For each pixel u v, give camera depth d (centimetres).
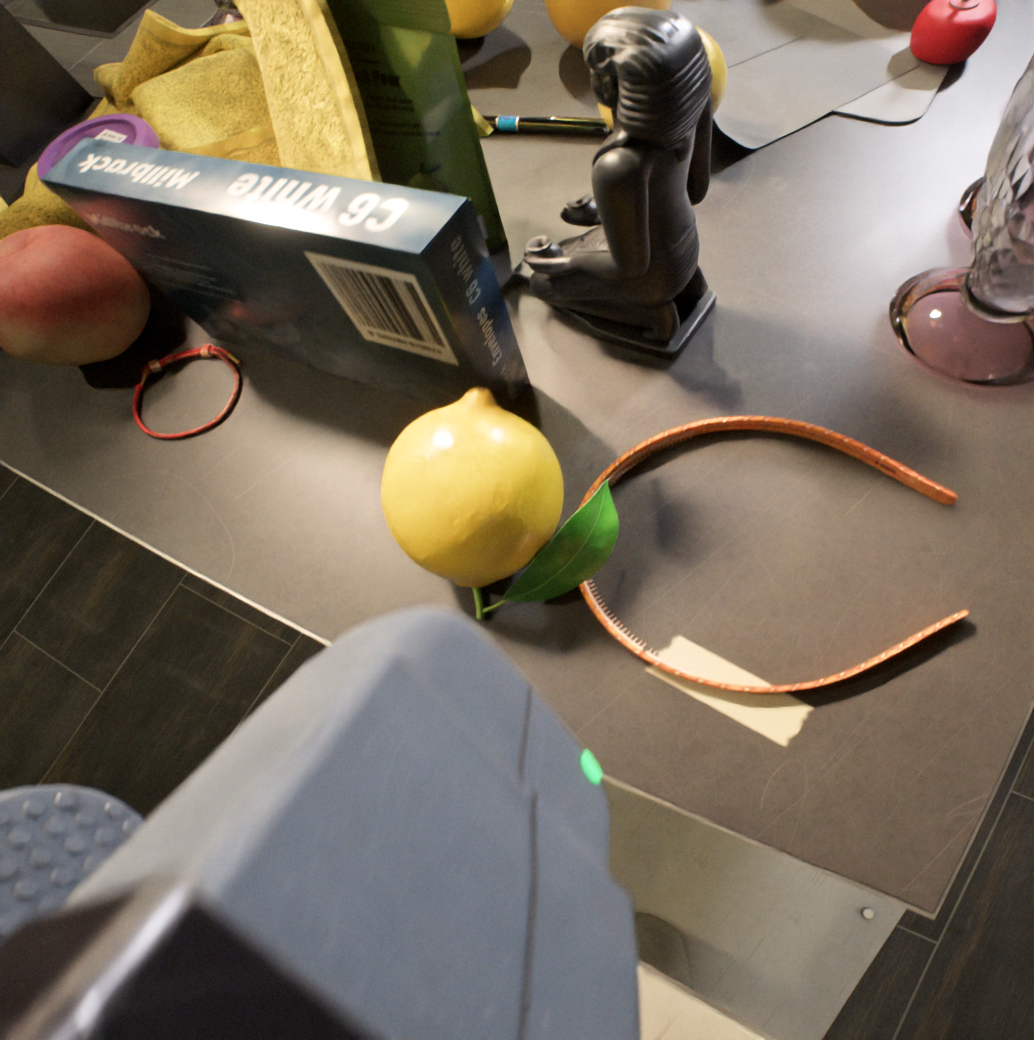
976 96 32.7
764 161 32.7
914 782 21.5
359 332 24.7
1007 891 91.4
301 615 26.9
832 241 30.2
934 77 33.3
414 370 26.3
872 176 31.5
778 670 23.6
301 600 27.1
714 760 22.8
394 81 23.5
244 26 34.9
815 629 24.0
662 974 31.9
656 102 16.6
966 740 21.7
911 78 33.5
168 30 33.1
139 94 32.8
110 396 32.8
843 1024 88.0
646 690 24.0
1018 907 90.3
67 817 8.5
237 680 121.5
